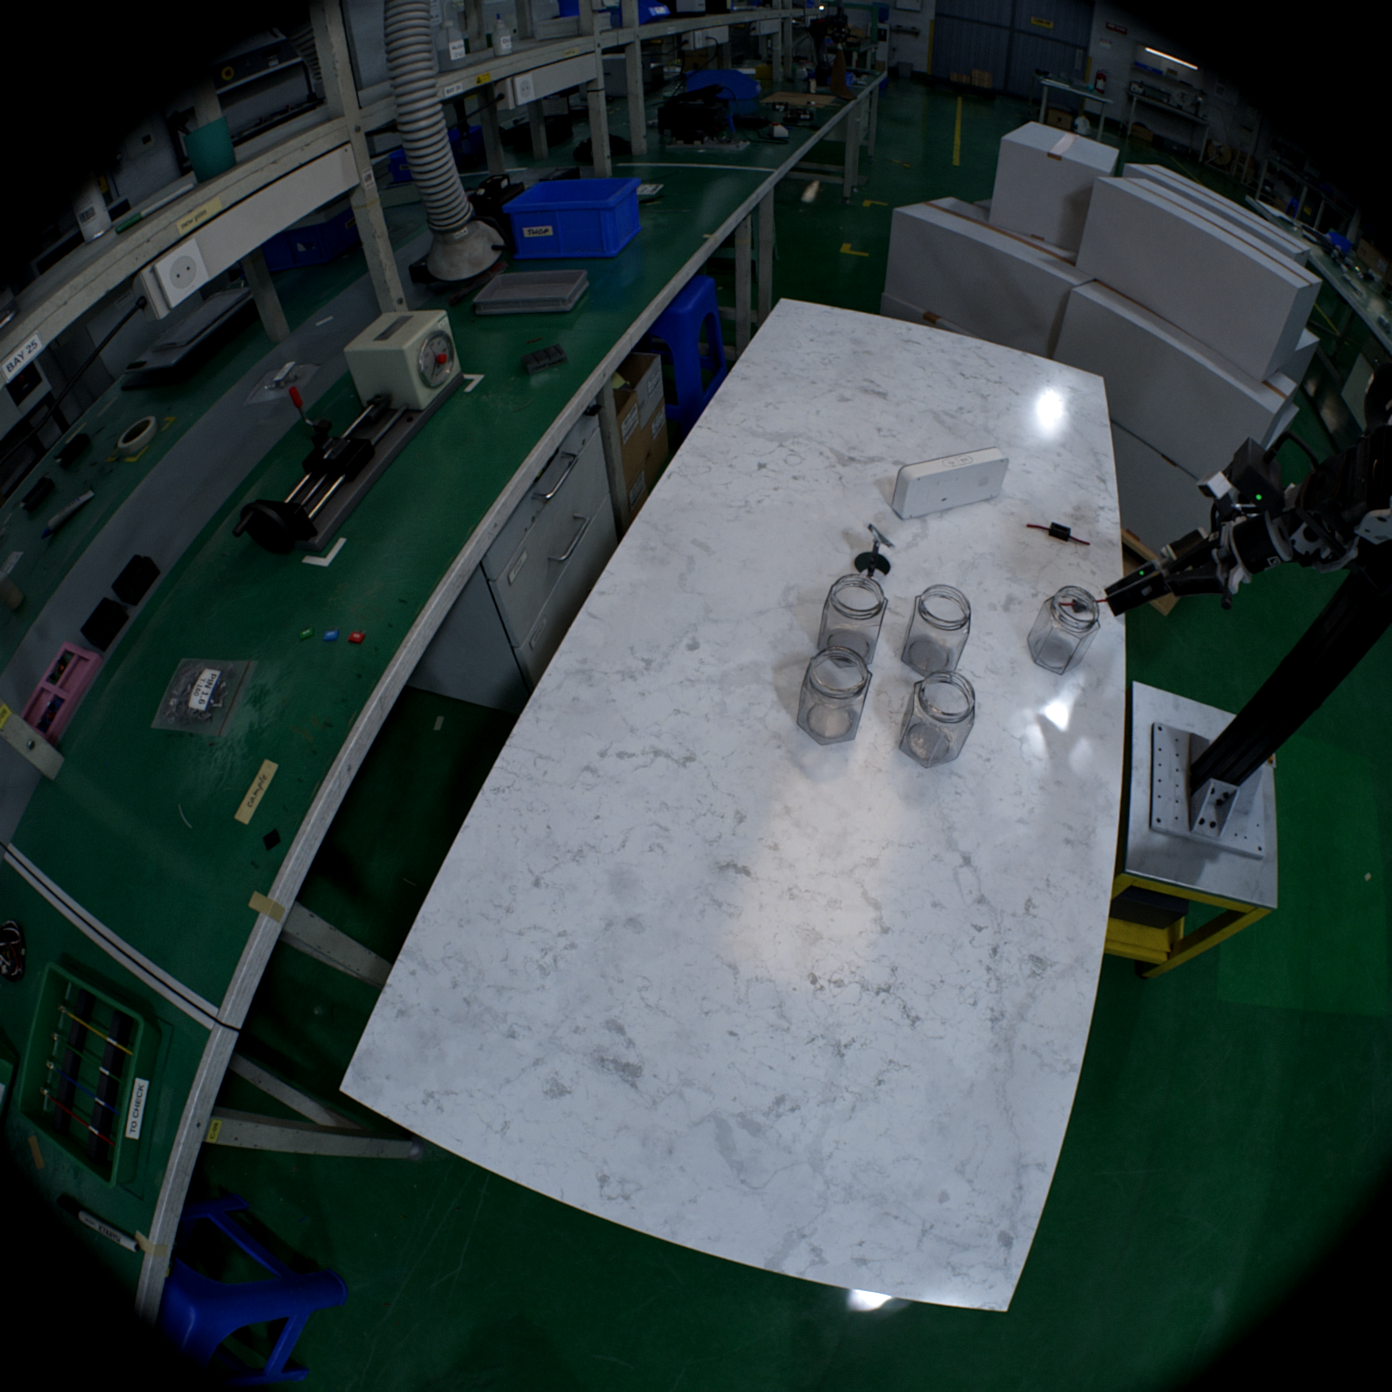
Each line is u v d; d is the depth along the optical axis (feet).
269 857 2.230
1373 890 4.474
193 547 3.116
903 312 6.454
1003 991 2.266
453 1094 2.117
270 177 2.494
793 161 6.257
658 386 6.418
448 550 2.959
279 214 2.686
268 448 3.529
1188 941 3.797
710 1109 2.105
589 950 2.394
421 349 3.196
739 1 6.724
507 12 14.025
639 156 6.328
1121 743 2.757
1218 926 3.480
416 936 2.413
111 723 2.546
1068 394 4.120
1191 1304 2.969
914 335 4.447
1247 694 5.600
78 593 3.034
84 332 7.093
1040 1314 3.165
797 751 2.781
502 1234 3.632
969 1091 2.092
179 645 2.762
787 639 3.058
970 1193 1.902
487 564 3.537
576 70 4.504
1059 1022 2.189
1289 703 2.610
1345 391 6.733
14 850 2.193
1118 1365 2.816
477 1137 2.041
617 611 3.158
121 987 1.931
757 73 10.023
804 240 10.545
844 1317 3.311
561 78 4.381
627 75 5.476
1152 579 2.477
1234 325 4.154
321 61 2.354
